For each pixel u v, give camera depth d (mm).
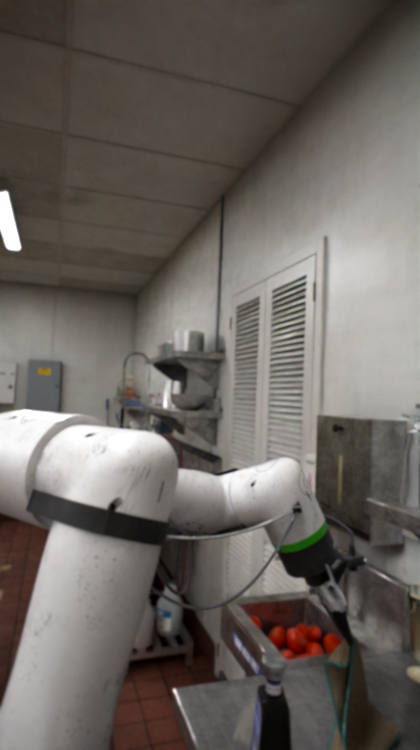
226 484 844
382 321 1434
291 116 2084
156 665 2638
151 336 4930
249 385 2362
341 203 1682
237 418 2516
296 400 1926
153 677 2525
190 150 2408
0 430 519
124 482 413
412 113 1358
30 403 5413
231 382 2585
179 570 3427
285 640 1445
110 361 5838
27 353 5546
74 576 391
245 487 815
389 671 1078
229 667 2413
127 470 416
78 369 5717
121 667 400
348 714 796
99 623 385
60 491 437
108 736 394
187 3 1503
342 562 840
